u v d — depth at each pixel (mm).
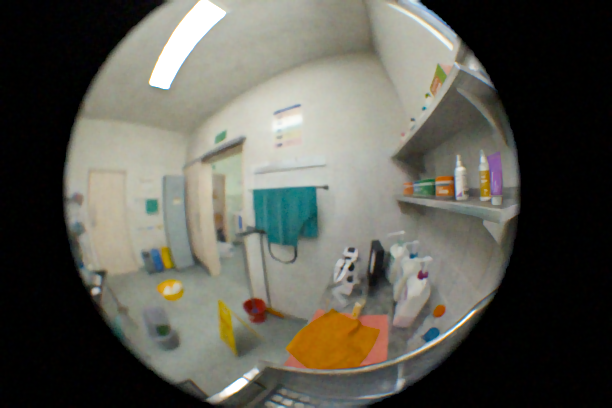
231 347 487
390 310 315
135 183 1249
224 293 1384
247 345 598
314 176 946
